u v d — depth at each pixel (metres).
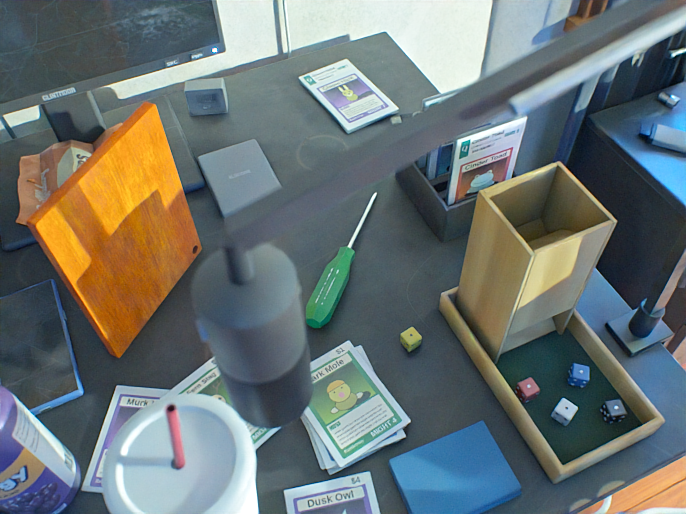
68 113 0.759
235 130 0.828
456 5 1.020
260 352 0.304
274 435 0.571
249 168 0.762
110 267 0.563
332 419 0.565
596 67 0.267
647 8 0.269
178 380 0.607
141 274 0.612
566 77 0.266
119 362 0.621
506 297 0.529
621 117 1.195
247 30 0.897
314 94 0.859
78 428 0.580
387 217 0.727
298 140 0.812
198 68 0.908
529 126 1.339
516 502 0.528
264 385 0.330
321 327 0.639
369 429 0.558
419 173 0.693
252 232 0.268
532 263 0.479
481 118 0.276
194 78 0.918
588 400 0.577
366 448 0.547
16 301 0.659
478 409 0.580
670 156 1.127
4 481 0.448
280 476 0.548
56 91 0.688
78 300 0.546
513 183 0.518
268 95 0.871
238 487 0.385
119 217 0.551
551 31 1.156
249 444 0.404
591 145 1.237
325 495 0.534
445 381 0.598
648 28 0.269
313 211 0.275
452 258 0.688
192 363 0.618
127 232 0.569
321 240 0.709
